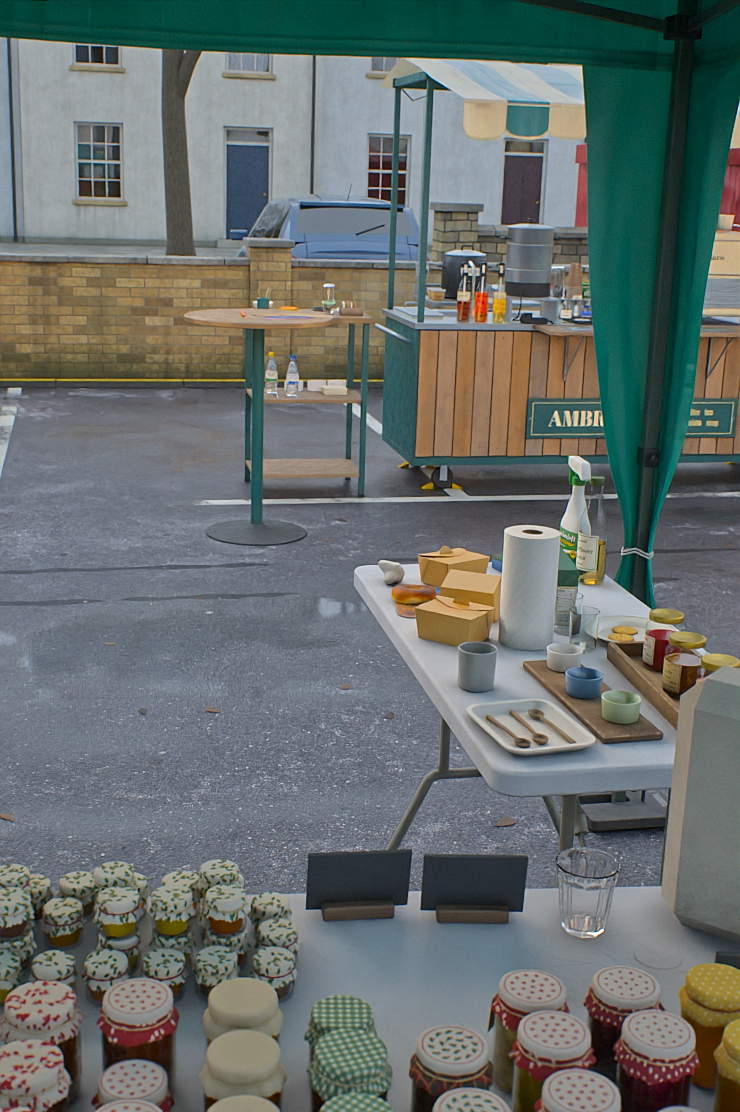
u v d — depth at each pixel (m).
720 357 7.487
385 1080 1.274
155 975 1.515
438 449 7.454
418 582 3.177
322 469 7.438
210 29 3.039
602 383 3.444
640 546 3.528
